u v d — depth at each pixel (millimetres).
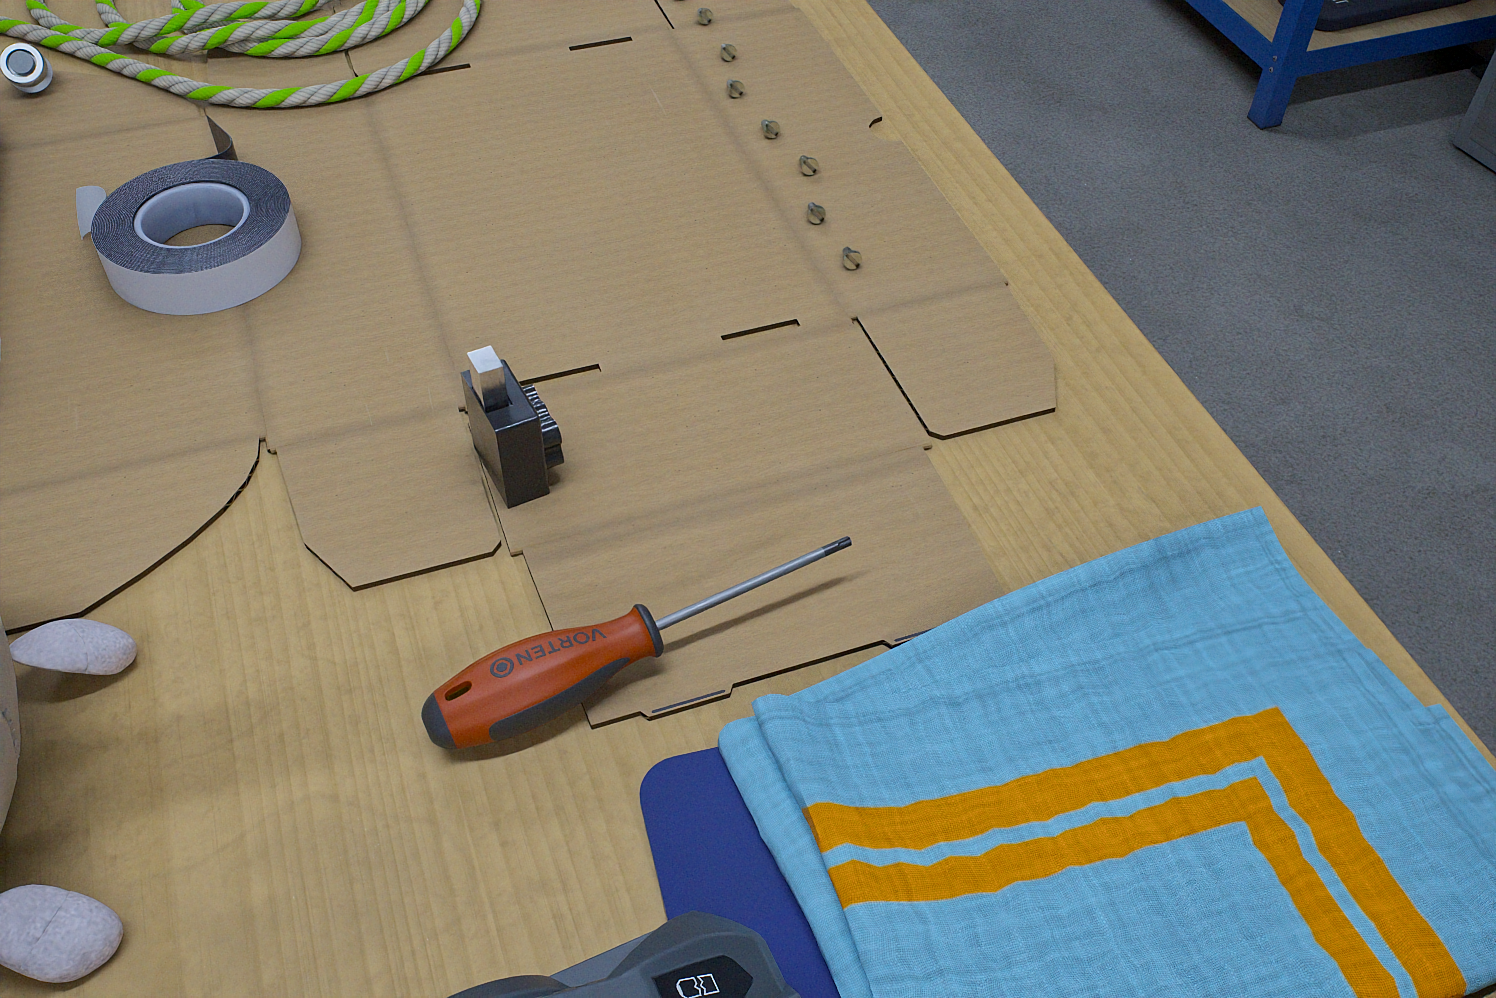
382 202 607
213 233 590
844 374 539
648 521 486
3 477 493
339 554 473
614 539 481
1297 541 491
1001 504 499
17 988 373
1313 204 1913
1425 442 1604
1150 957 374
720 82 679
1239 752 418
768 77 683
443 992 375
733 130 652
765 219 605
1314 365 1689
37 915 366
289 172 621
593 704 435
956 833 398
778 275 580
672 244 592
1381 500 1541
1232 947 376
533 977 333
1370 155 1997
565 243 591
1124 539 490
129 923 386
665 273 579
